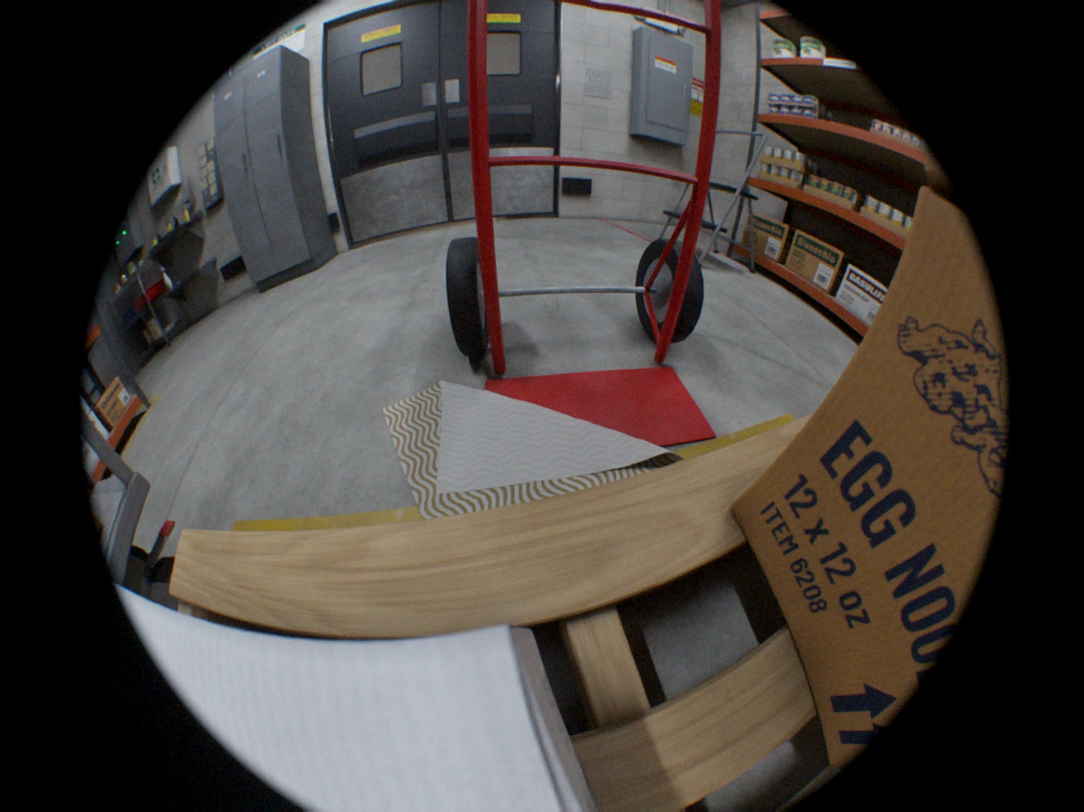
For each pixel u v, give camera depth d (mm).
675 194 2019
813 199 762
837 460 106
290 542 176
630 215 2136
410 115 1198
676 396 515
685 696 115
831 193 655
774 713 81
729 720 90
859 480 90
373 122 1136
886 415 73
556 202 2004
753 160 787
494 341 484
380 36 565
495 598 169
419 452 427
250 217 923
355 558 178
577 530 207
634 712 118
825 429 115
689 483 233
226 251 1191
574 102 1333
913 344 53
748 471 238
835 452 108
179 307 1141
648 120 1387
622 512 216
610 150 1673
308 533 186
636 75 1117
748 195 944
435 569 181
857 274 707
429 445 437
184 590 95
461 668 51
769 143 1117
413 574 176
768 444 260
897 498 64
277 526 307
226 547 152
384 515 348
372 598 159
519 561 189
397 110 1132
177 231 641
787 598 134
